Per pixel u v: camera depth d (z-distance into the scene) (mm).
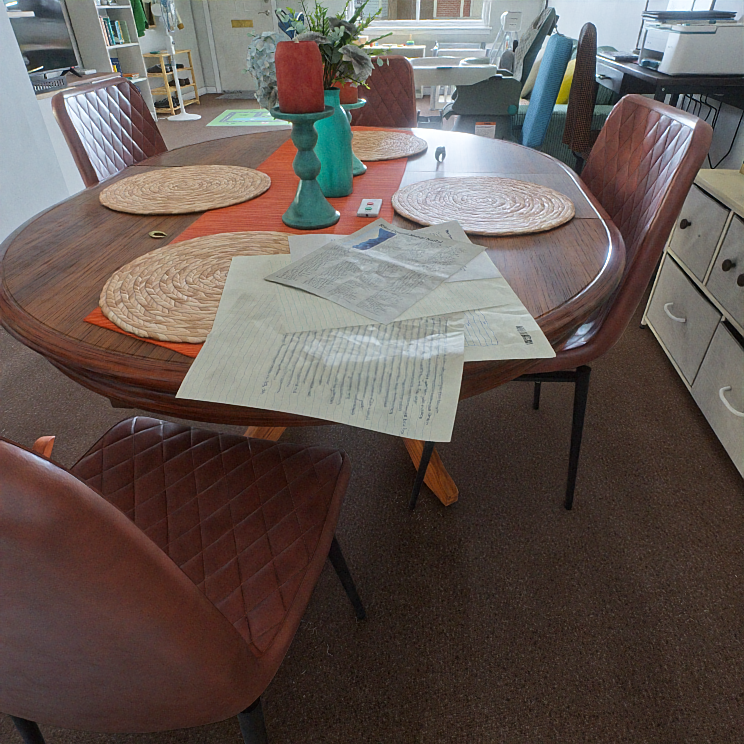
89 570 295
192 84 6626
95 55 4976
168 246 839
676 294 1800
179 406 625
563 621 1106
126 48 5490
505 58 3063
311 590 663
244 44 7306
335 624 1105
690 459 1491
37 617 325
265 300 681
